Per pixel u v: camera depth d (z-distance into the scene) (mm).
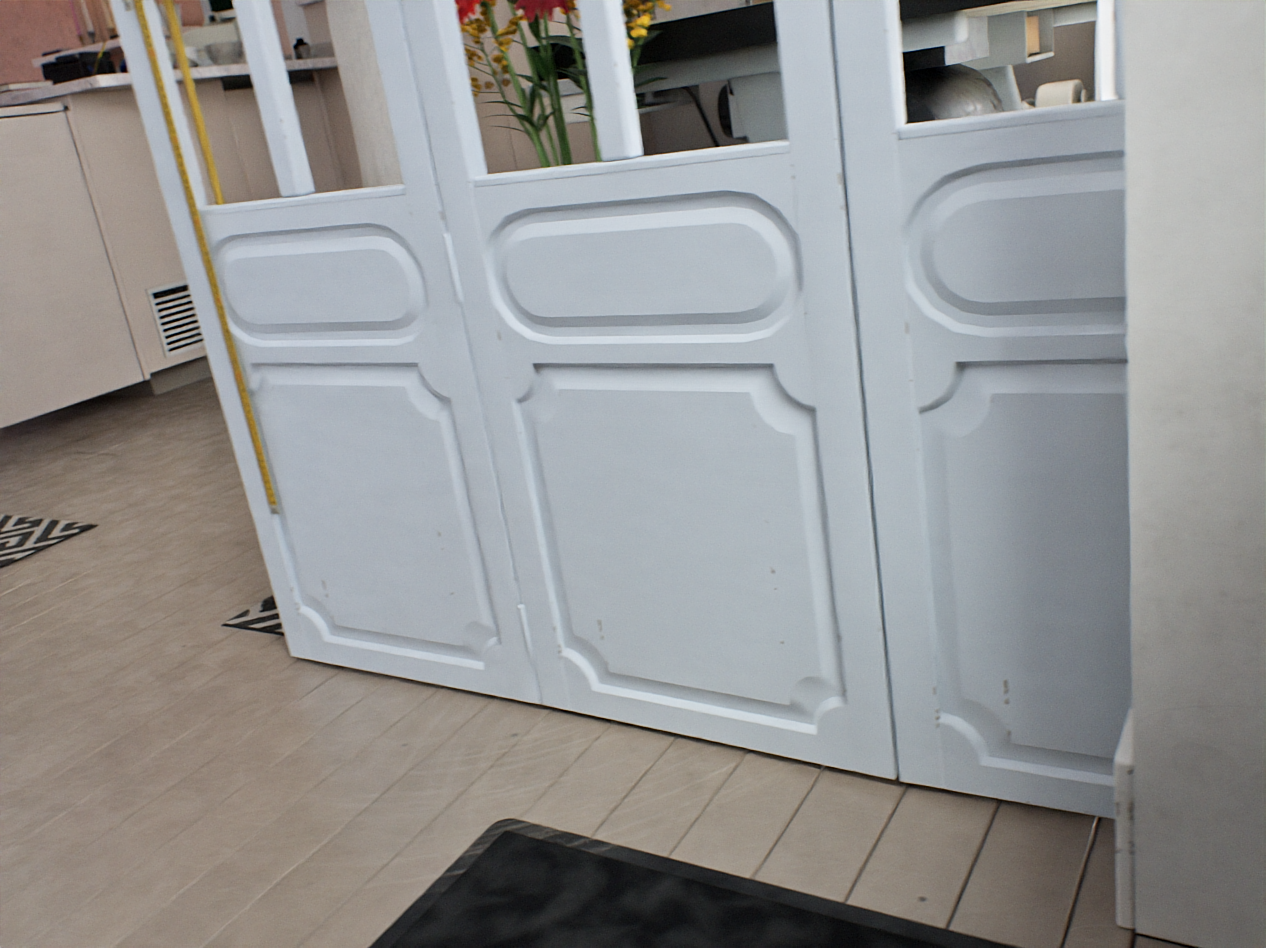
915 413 982
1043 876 985
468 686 1427
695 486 1133
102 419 3370
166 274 3543
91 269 3328
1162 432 766
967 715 1069
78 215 3287
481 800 1217
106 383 3383
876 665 1090
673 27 1156
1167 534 788
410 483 1355
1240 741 813
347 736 1388
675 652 1225
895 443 1000
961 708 1070
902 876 1010
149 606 1893
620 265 1089
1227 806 834
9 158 3110
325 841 1190
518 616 1335
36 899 1168
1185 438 760
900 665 1077
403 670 1484
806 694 1156
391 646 1491
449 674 1438
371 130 3237
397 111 1166
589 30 1020
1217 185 699
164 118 1337
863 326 976
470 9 1143
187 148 1380
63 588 2038
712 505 1130
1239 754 816
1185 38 681
